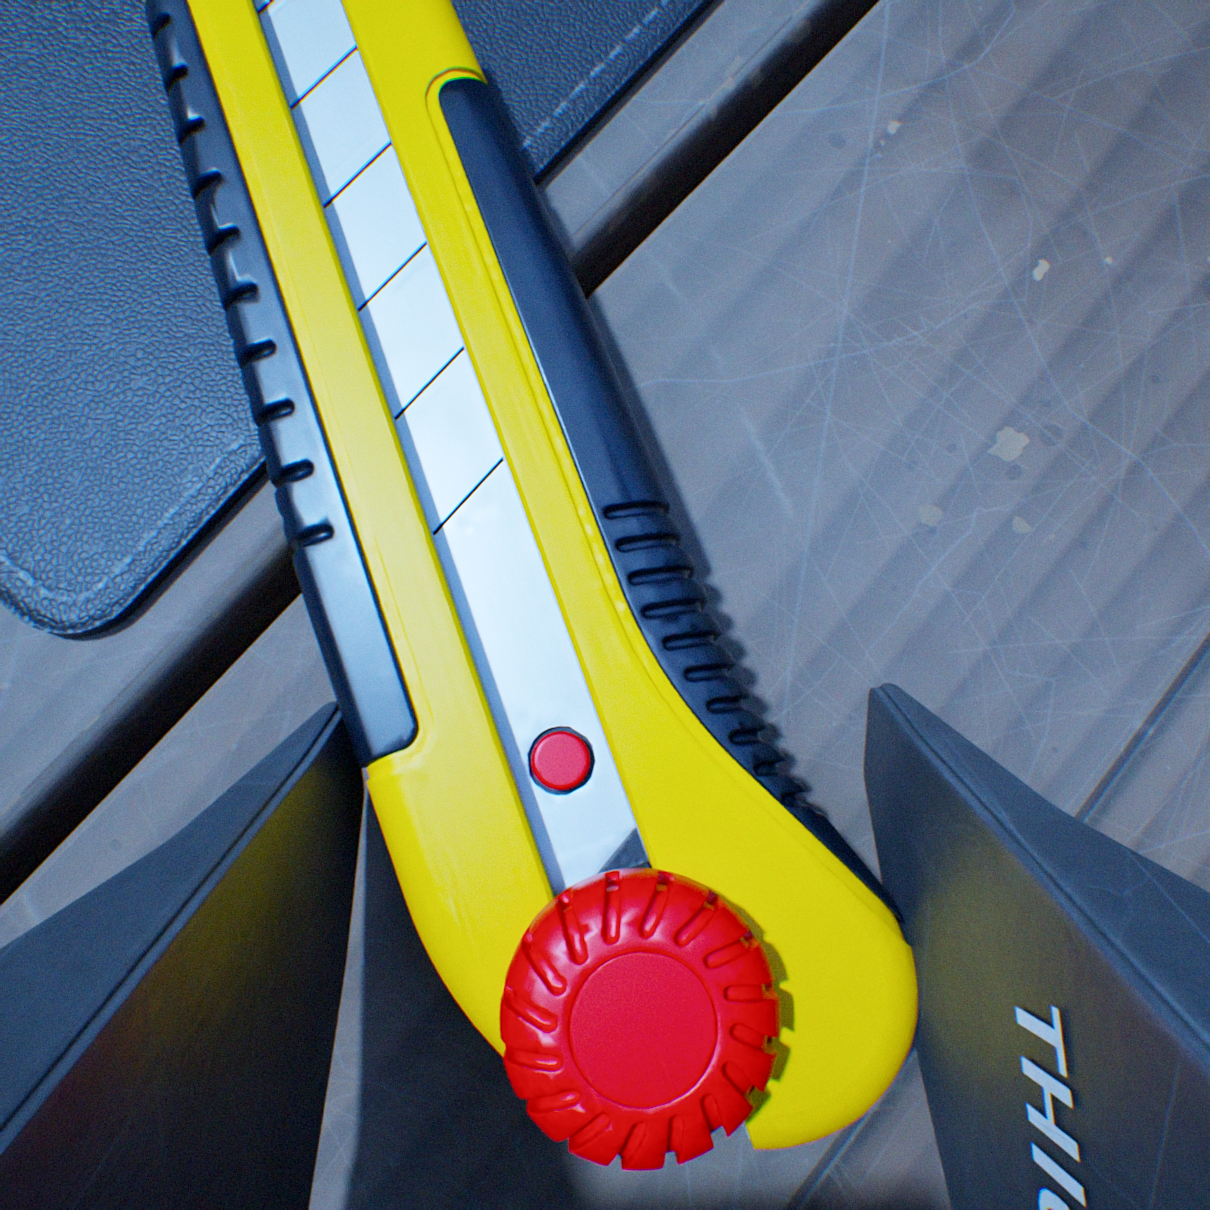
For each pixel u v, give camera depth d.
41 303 0.112
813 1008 0.082
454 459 0.095
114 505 0.107
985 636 0.109
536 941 0.075
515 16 0.122
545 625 0.092
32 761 0.103
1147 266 0.119
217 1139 0.063
